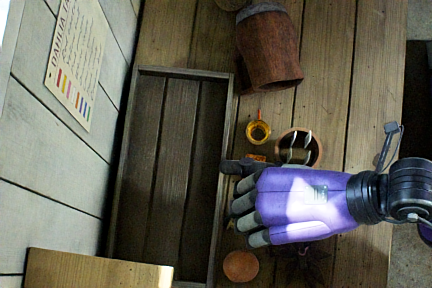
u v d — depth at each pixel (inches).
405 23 57.98
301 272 53.90
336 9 58.26
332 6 58.31
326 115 56.41
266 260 54.12
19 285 33.28
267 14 52.94
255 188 43.69
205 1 58.48
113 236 52.62
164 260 53.79
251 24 53.00
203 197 54.75
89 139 45.82
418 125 90.40
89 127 44.85
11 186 30.48
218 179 53.46
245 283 53.77
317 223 41.73
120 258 53.83
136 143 55.66
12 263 31.78
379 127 56.18
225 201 60.24
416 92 91.31
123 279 33.44
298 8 58.29
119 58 52.76
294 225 42.04
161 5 58.44
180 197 54.76
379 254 54.12
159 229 54.27
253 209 44.66
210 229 54.24
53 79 34.85
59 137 38.00
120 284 33.39
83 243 47.74
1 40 26.86
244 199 44.28
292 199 42.27
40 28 31.79
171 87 56.57
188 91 56.49
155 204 54.67
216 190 54.86
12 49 28.24
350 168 55.52
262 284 53.74
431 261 86.82
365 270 53.88
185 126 55.91
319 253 53.15
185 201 55.09
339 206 41.25
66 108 38.29
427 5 93.82
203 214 54.48
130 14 54.88
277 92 56.82
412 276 86.46
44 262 33.62
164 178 55.08
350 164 55.58
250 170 45.82
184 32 57.93
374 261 54.02
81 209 45.92
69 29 36.61
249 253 51.98
